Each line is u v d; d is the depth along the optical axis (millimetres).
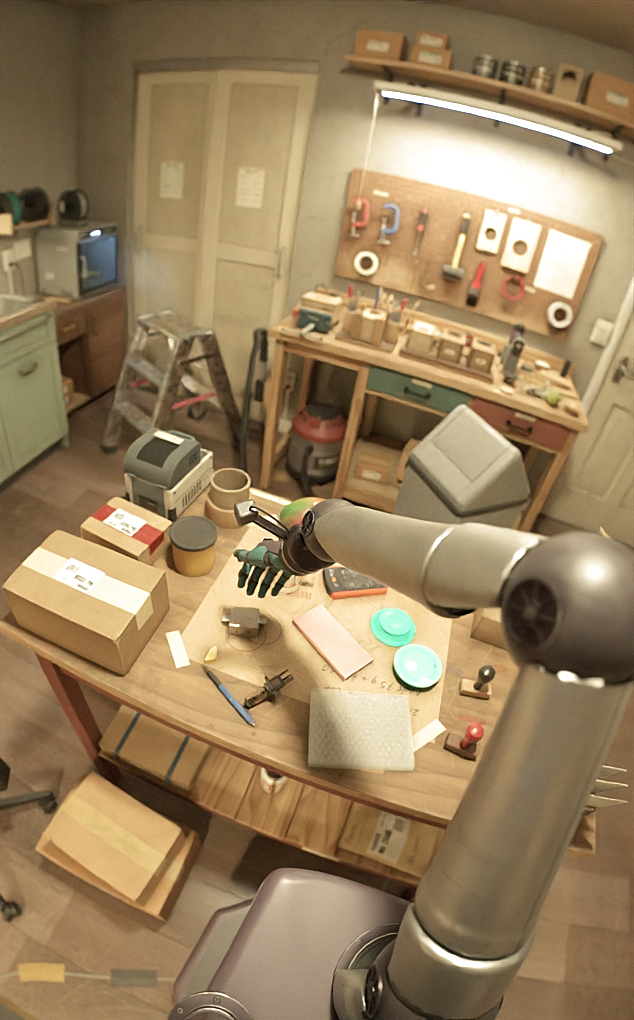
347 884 448
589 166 1673
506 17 1395
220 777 1158
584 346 2161
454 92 1675
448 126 1779
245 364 2897
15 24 1493
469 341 2244
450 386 1907
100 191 2439
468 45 1525
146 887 868
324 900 431
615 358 2135
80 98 2100
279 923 406
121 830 940
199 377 3048
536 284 2056
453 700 801
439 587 335
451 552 334
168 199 2431
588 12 1105
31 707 1465
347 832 1083
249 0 1616
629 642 220
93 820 943
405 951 273
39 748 1363
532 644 246
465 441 1701
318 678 803
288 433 2739
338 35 1646
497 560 294
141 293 2845
